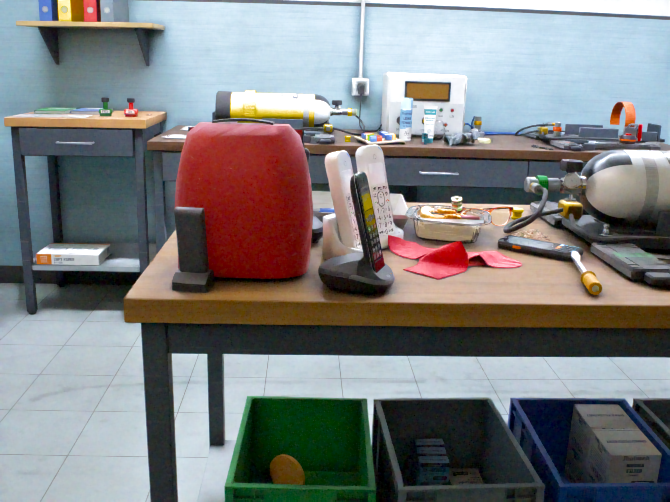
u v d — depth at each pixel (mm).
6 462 2205
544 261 1350
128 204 3836
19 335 3203
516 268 1298
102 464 2218
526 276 1251
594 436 1663
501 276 1247
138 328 3334
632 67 3749
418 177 3114
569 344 1155
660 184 1420
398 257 1348
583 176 1484
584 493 1448
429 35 3666
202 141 1139
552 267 1311
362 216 1111
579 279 1242
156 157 3062
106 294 3788
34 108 3681
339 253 1297
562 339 1152
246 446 1660
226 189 1128
